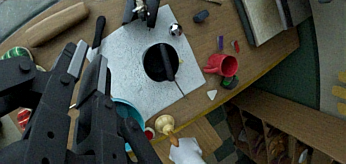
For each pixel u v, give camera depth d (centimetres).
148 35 56.2
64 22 43.1
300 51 86.3
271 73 123.0
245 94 151.0
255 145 146.5
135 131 8.5
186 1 57.8
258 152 154.2
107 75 10.4
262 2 59.4
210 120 181.1
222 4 62.3
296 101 107.0
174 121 65.1
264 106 122.6
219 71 57.5
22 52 38.5
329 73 70.6
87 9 45.7
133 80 57.5
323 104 82.0
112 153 5.7
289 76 104.9
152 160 8.1
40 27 40.7
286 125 93.8
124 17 43.6
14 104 5.0
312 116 86.2
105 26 51.3
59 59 7.4
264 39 62.8
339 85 65.9
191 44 61.5
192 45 61.7
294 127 88.4
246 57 70.6
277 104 116.3
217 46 65.0
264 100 129.1
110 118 7.6
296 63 93.7
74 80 7.4
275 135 121.4
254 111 123.7
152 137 61.4
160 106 62.4
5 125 54.9
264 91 139.9
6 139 55.7
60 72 6.4
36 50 45.1
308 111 91.8
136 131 8.6
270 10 61.4
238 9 63.3
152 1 45.0
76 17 44.1
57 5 44.7
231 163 209.1
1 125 52.9
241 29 67.1
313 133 75.4
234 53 68.1
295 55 91.7
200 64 64.2
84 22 48.9
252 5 58.0
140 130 8.9
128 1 43.0
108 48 52.9
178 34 54.0
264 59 74.4
